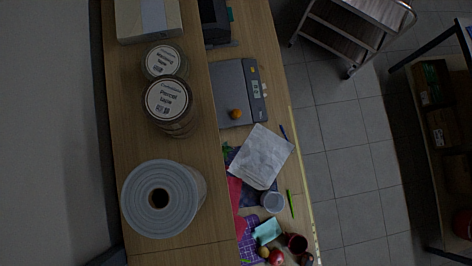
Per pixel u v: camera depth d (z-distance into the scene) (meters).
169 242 0.585
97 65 0.716
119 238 0.677
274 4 2.313
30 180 0.381
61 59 0.525
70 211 0.477
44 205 0.404
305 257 1.125
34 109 0.417
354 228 2.052
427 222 2.051
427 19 2.305
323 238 2.043
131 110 0.626
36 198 0.388
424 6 2.324
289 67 2.232
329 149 2.138
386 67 2.234
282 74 1.284
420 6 2.324
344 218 2.063
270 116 1.256
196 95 0.630
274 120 1.253
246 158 1.226
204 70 0.638
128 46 0.648
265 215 1.195
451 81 1.926
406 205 2.073
